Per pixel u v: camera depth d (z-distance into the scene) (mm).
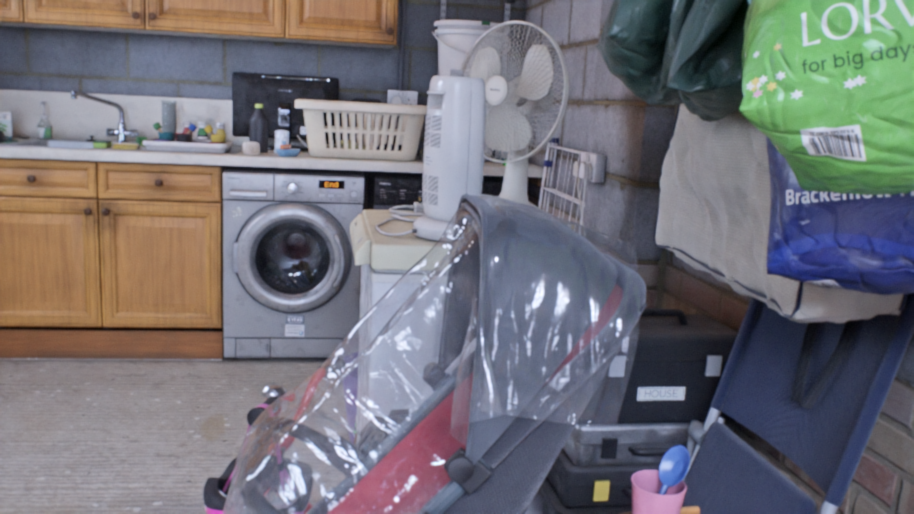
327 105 3287
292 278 3493
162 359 3412
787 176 941
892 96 646
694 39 1065
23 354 3314
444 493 1004
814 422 1352
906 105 644
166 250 3304
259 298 3361
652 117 2168
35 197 3191
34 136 3672
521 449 1024
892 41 630
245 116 3680
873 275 906
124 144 3277
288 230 3773
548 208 3368
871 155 685
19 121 3649
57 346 3330
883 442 1357
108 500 2242
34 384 3061
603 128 2484
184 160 3221
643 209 2220
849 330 1315
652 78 1312
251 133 3481
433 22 3868
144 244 3285
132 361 3380
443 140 1845
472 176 1871
